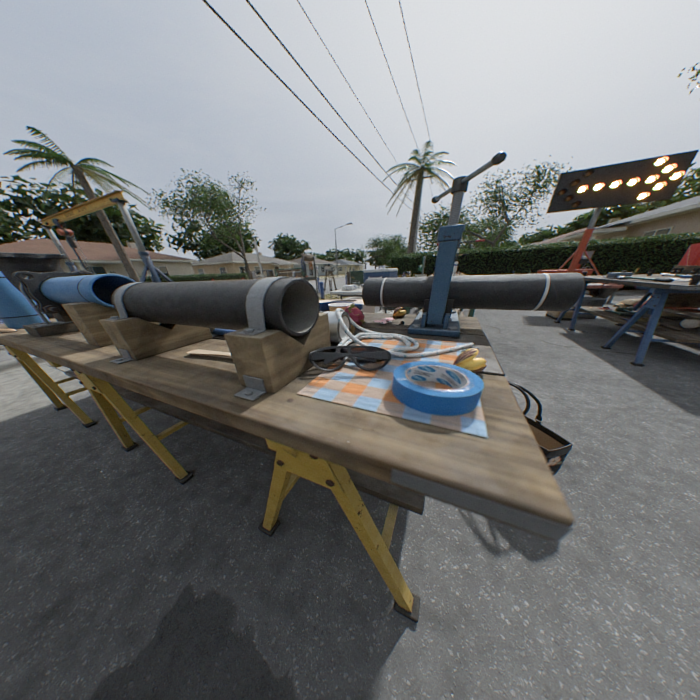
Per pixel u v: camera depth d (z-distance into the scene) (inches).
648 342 67.43
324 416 11.24
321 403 12.37
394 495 22.86
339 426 10.47
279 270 371.00
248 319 13.20
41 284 28.28
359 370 16.12
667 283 62.62
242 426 12.14
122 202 138.89
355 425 10.49
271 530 28.27
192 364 18.74
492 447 8.89
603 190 149.86
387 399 12.37
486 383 13.72
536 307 22.08
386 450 8.96
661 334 68.09
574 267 176.71
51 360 24.22
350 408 11.81
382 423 10.55
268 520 26.25
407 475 8.21
